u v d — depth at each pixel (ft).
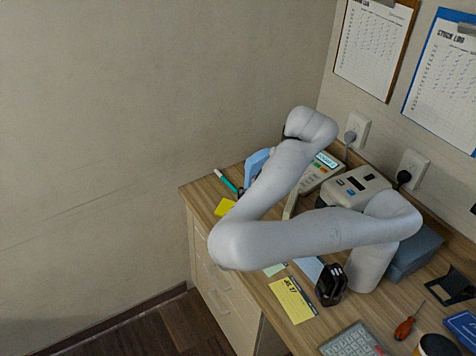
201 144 4.331
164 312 6.046
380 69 3.620
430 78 3.161
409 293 3.283
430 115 3.282
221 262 2.333
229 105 4.136
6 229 3.940
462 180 3.251
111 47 3.194
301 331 3.198
